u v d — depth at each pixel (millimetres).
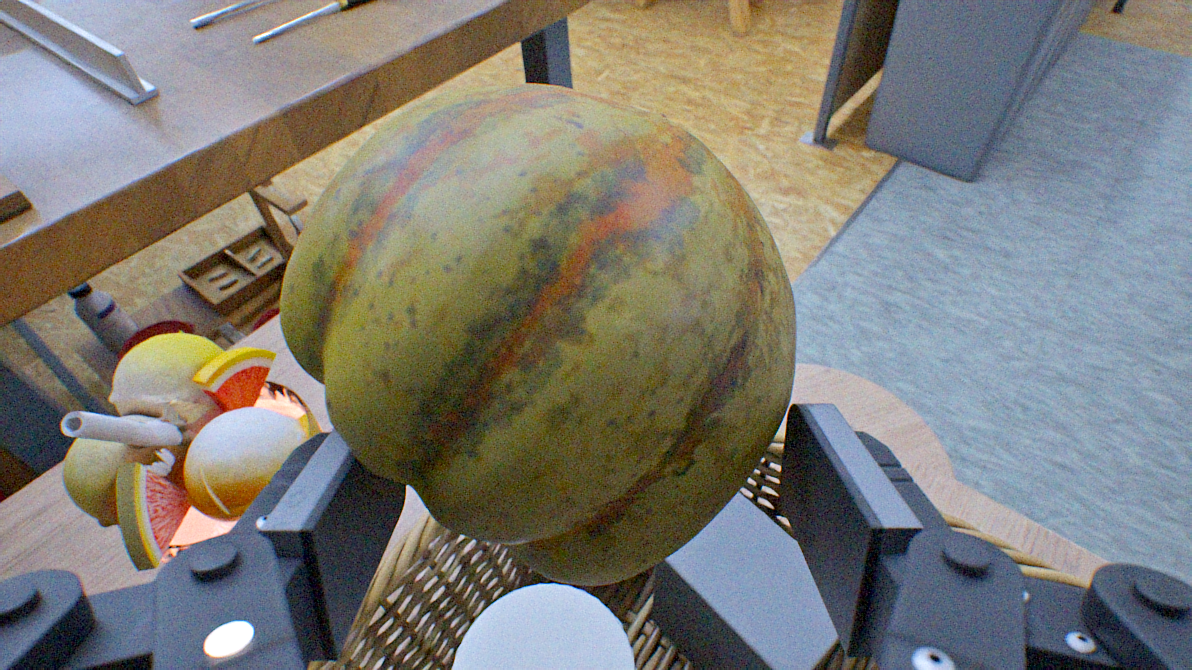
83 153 444
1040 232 1628
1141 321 1424
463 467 87
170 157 436
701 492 101
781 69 2222
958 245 1606
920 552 77
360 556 99
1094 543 1102
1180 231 1613
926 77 1666
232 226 1755
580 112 99
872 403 768
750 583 253
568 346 84
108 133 460
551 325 84
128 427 275
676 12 2552
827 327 1443
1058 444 1230
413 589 263
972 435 1249
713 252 95
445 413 85
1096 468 1194
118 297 1586
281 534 82
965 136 1697
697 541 265
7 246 382
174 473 306
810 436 107
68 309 1564
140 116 474
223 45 548
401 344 83
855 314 1466
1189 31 2310
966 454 1222
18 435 459
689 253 92
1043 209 1686
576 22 2523
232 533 79
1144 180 1752
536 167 88
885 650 58
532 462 85
